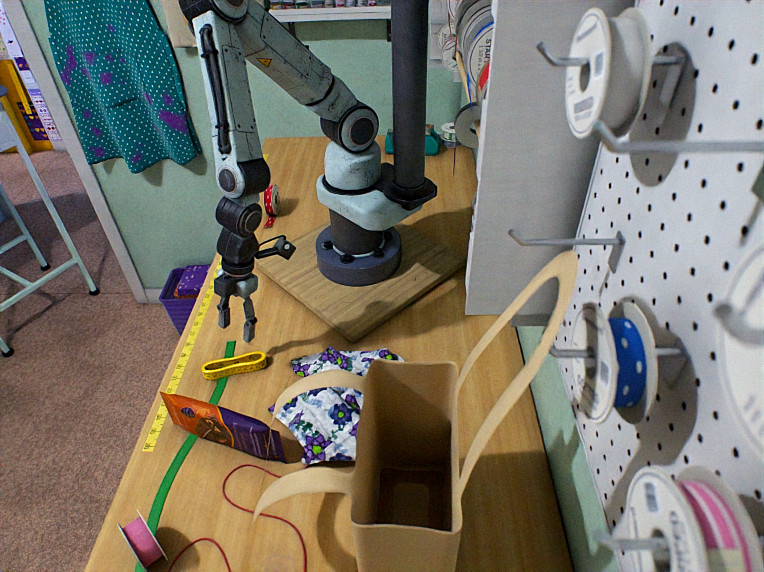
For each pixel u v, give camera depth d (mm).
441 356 876
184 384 848
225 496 697
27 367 2073
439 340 903
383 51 1617
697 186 329
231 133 625
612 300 466
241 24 647
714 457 313
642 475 283
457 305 968
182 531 665
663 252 374
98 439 1809
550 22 436
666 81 361
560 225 572
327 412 752
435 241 1091
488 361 864
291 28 1573
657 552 272
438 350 886
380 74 1664
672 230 361
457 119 863
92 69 1610
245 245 699
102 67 1609
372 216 854
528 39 446
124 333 2202
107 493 1655
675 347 354
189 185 1948
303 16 1455
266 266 1046
